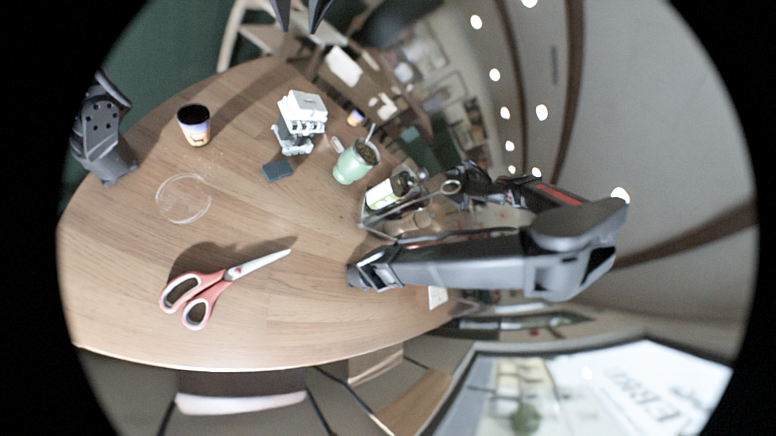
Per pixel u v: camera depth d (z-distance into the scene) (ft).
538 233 0.309
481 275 0.456
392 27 3.068
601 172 2.786
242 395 0.441
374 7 2.105
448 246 0.597
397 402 1.206
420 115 4.360
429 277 0.617
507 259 0.375
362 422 0.940
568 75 1.816
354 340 0.862
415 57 17.010
